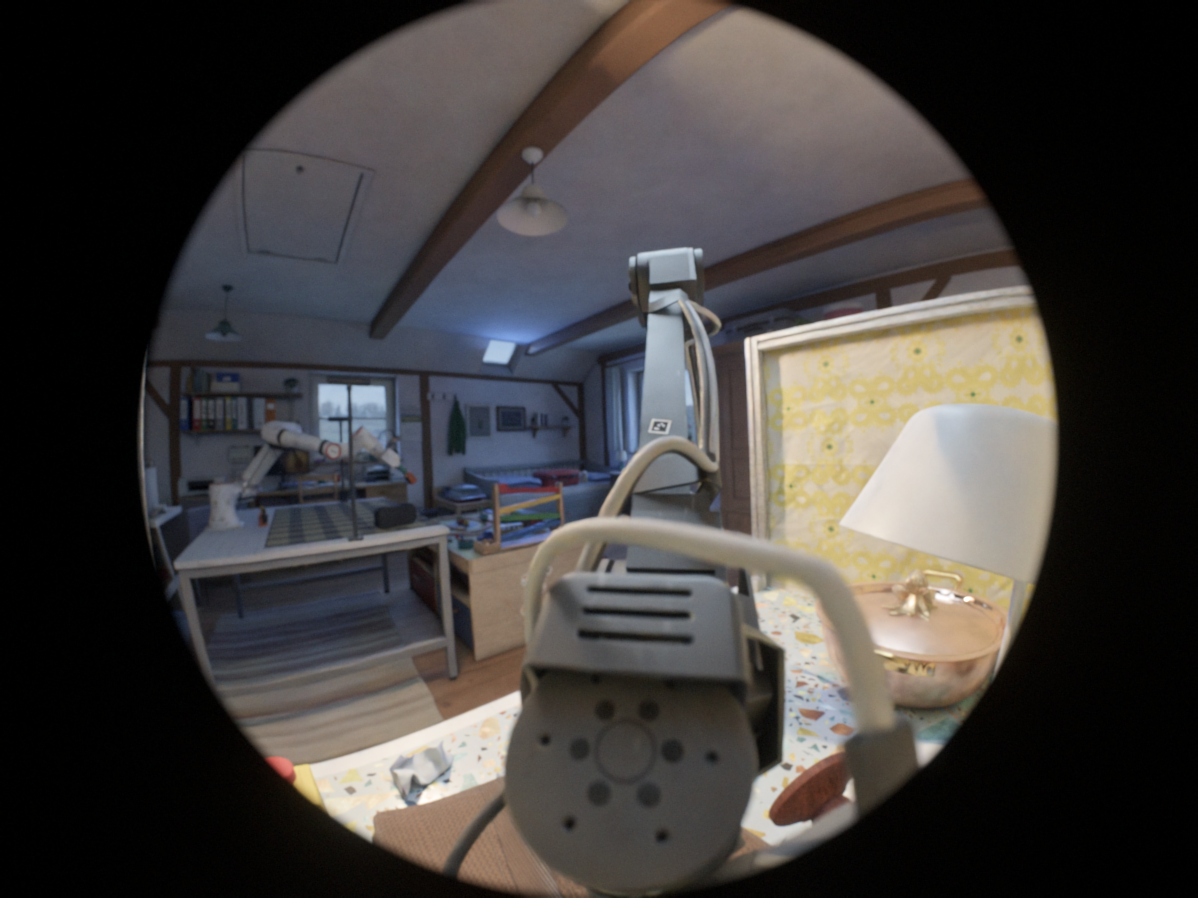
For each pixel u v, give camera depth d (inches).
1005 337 21.93
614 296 150.43
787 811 9.06
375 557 154.04
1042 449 7.81
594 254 115.20
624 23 40.95
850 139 65.02
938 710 16.13
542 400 242.24
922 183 75.27
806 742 16.10
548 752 3.33
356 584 121.92
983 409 9.12
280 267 105.29
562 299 151.46
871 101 53.93
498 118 61.20
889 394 28.05
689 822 2.71
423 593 107.73
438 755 15.37
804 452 33.27
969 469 8.71
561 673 3.97
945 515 8.65
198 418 129.98
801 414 33.37
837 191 82.61
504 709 20.07
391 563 145.79
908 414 27.09
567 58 49.95
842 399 30.73
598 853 2.60
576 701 3.71
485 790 12.32
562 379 250.66
